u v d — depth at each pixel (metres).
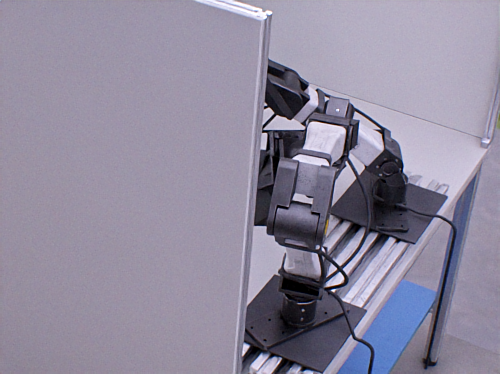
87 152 1.516
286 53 2.932
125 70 1.413
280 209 1.804
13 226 1.665
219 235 1.473
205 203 1.457
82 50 1.431
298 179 1.833
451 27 2.670
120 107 1.447
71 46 1.437
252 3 2.907
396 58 2.783
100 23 1.396
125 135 1.467
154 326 1.621
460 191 2.606
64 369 1.776
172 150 1.440
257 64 1.312
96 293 1.648
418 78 2.780
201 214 1.470
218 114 1.376
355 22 2.789
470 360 3.179
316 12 2.829
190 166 1.439
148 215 1.518
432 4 2.665
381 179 2.399
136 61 1.397
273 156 2.132
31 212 1.630
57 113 1.507
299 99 2.249
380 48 2.791
